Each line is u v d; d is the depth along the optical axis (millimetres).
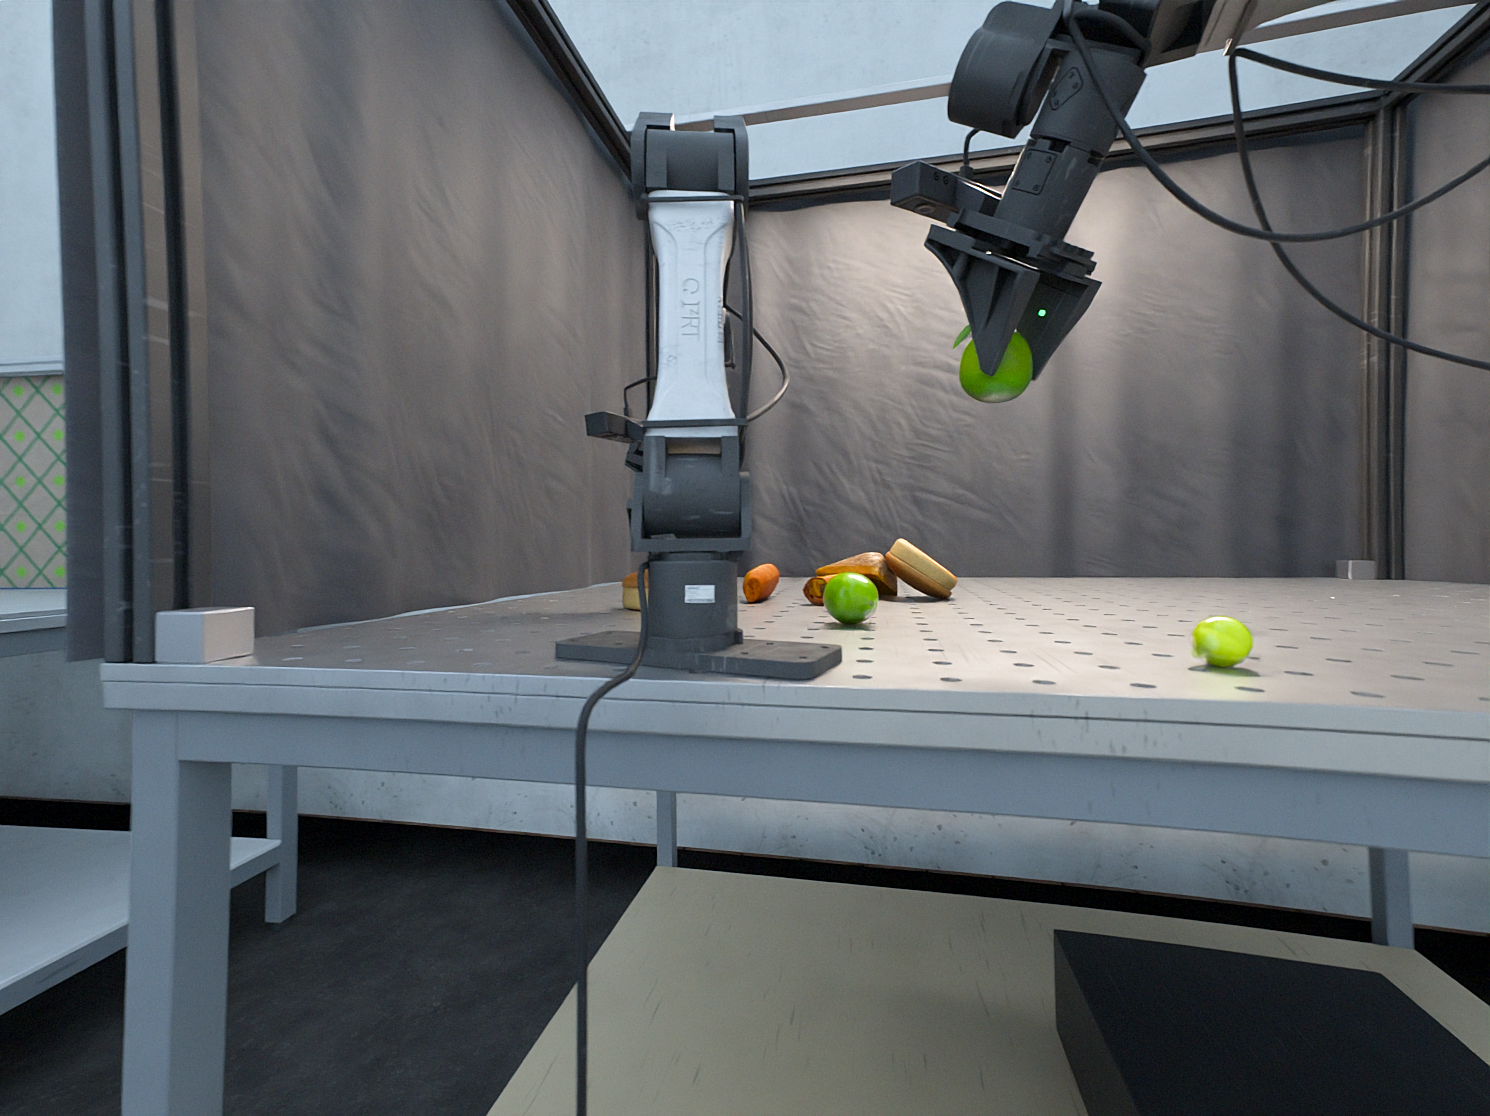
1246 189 1296
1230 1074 726
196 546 466
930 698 335
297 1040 1282
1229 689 328
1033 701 325
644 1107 852
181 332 463
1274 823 313
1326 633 523
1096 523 1358
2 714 2178
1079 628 561
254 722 434
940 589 837
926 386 1424
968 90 452
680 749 373
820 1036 966
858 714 343
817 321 1472
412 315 767
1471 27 1037
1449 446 1130
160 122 453
